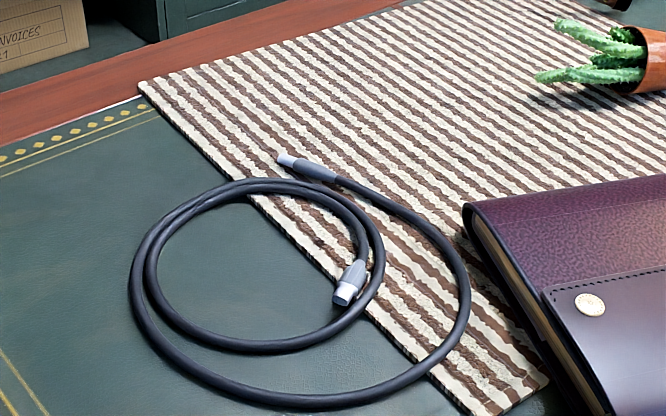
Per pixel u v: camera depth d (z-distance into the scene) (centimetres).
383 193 52.3
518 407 39.7
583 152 57.3
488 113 60.9
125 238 48.3
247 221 50.1
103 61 65.2
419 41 69.9
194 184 52.8
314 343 42.0
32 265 46.0
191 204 50.2
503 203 47.5
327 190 51.2
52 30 192.9
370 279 45.8
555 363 41.0
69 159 54.3
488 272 46.8
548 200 47.9
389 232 49.2
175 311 42.8
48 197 51.0
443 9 75.4
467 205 47.9
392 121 59.3
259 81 63.0
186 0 201.7
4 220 49.0
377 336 43.0
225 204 51.3
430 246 48.4
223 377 39.5
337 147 56.3
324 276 46.5
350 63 66.1
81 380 39.7
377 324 43.5
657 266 42.6
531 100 62.7
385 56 67.4
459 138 57.9
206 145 55.7
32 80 187.9
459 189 53.1
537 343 42.0
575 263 43.5
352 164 54.7
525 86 64.5
